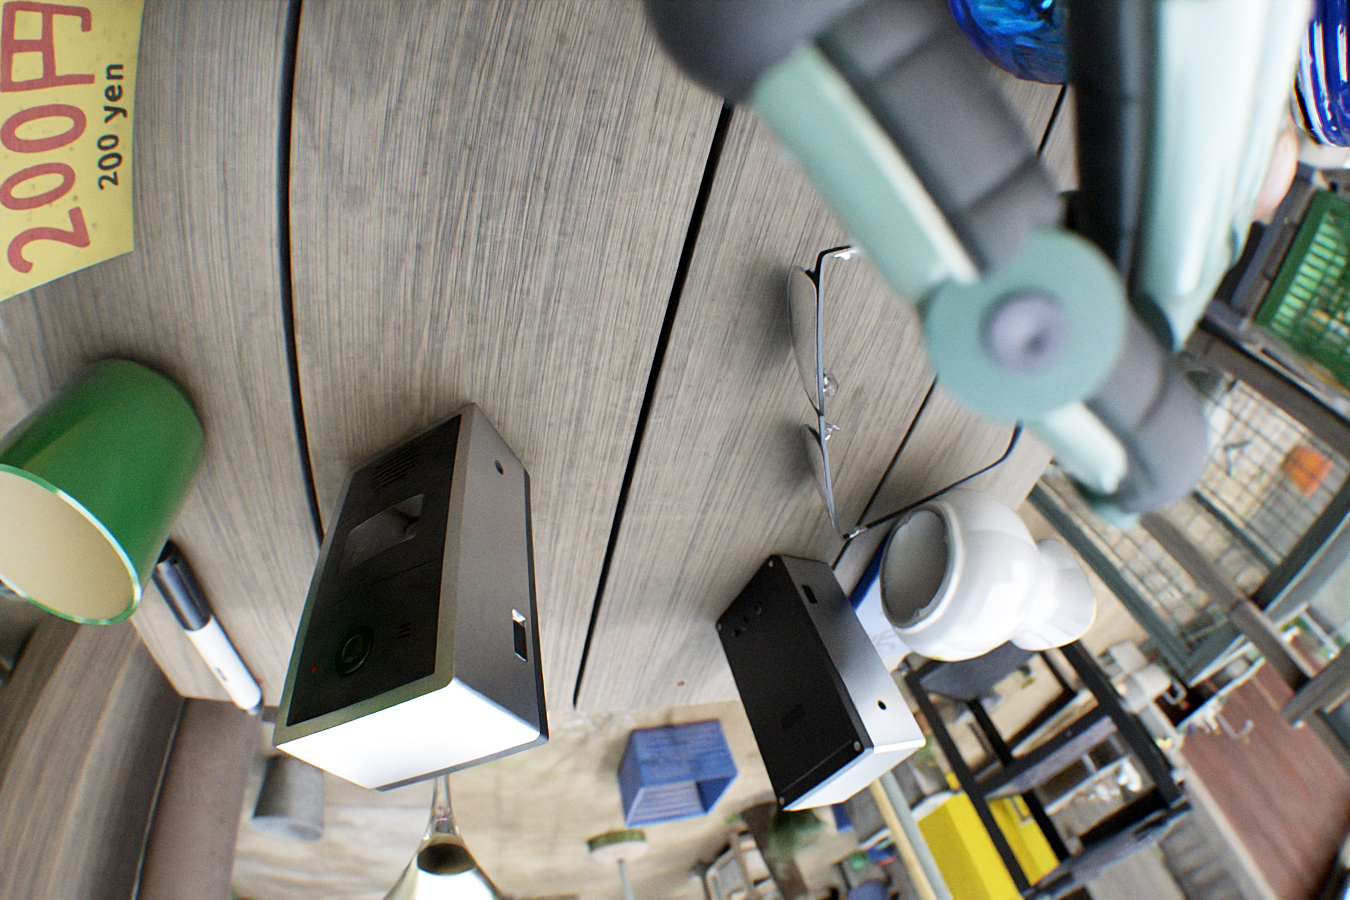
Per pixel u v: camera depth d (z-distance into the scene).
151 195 0.123
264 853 2.189
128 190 0.118
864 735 0.210
